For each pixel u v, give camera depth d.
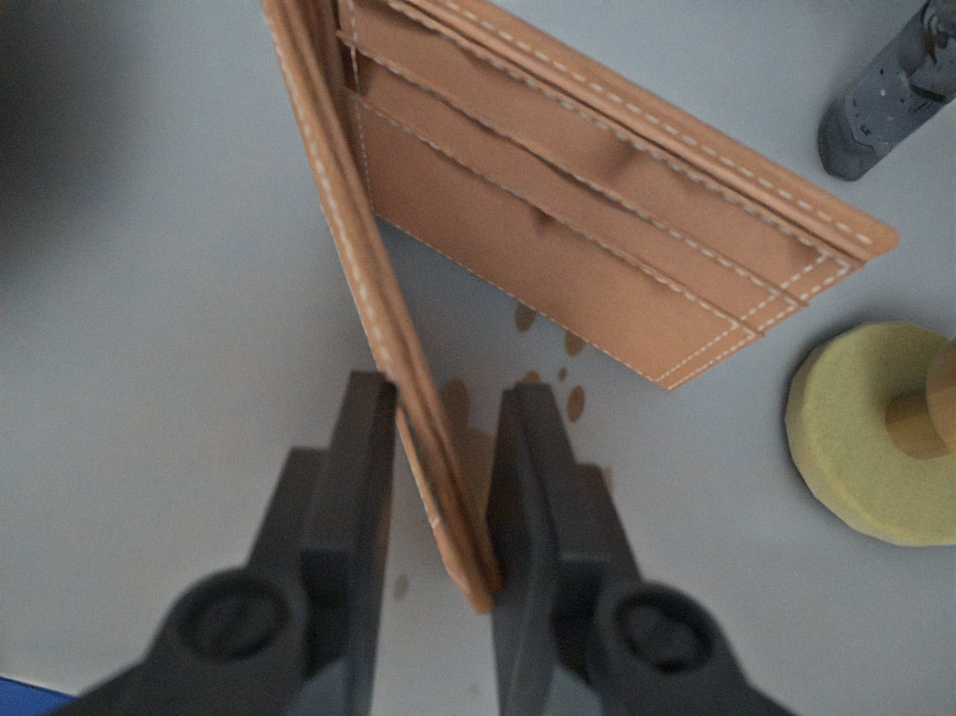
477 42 0.105
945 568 0.173
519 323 0.182
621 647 0.055
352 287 0.154
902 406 0.165
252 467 0.165
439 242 0.172
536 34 0.099
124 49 0.197
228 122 0.193
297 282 0.180
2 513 0.156
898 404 0.167
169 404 0.167
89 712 0.050
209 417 0.167
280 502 0.075
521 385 0.092
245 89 0.197
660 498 0.172
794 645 0.164
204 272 0.178
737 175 0.099
